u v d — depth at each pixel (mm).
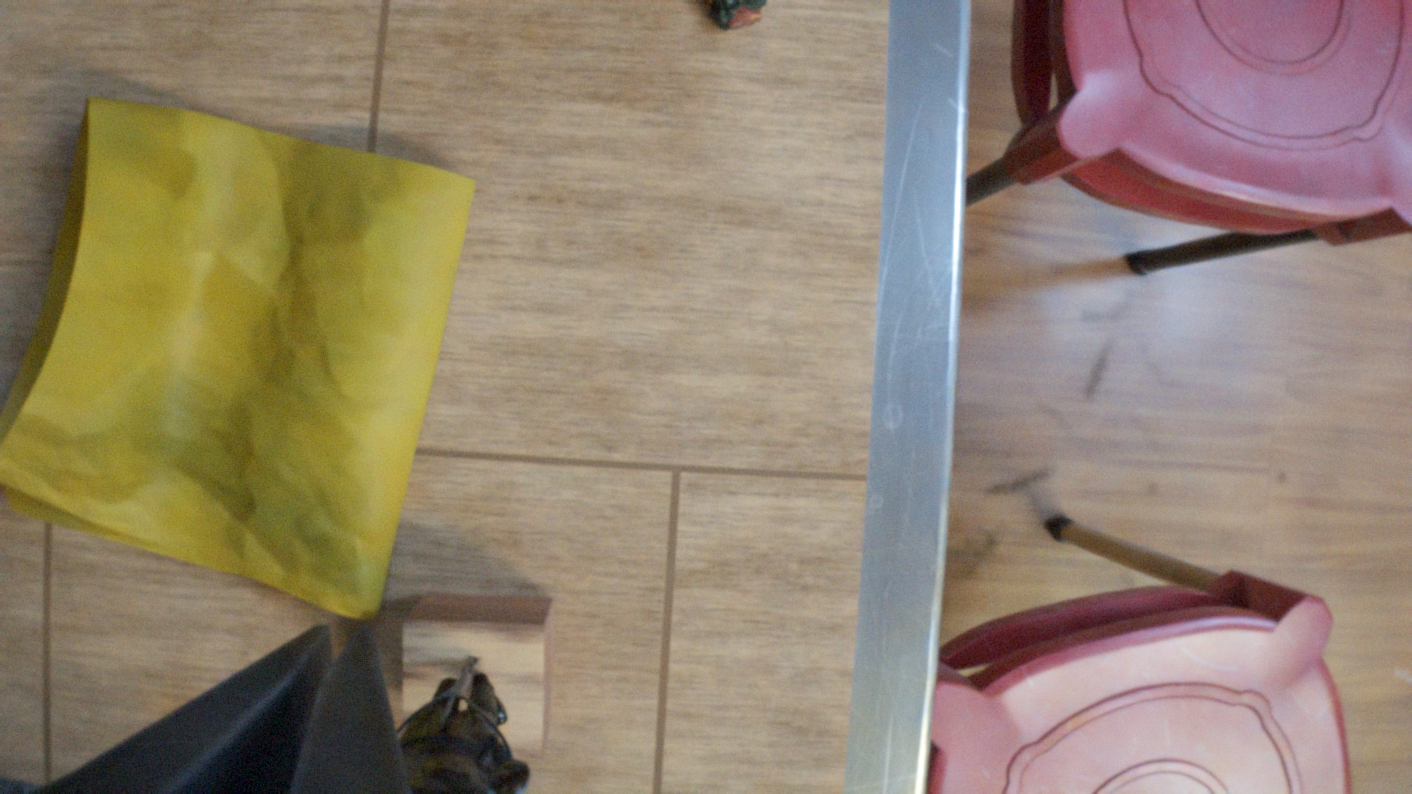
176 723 95
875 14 408
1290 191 694
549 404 398
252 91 399
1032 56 775
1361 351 1172
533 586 395
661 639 396
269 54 400
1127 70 696
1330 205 695
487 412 397
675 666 396
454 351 398
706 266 402
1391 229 719
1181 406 1162
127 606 389
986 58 1170
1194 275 1169
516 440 397
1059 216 1166
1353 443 1168
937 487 403
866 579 400
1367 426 1169
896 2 410
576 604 395
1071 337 1161
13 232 394
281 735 103
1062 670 676
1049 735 675
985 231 1162
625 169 402
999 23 1172
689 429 399
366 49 401
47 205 394
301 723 108
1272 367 1168
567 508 397
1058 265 1164
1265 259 1172
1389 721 1156
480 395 397
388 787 86
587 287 400
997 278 1161
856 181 405
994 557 1148
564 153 402
